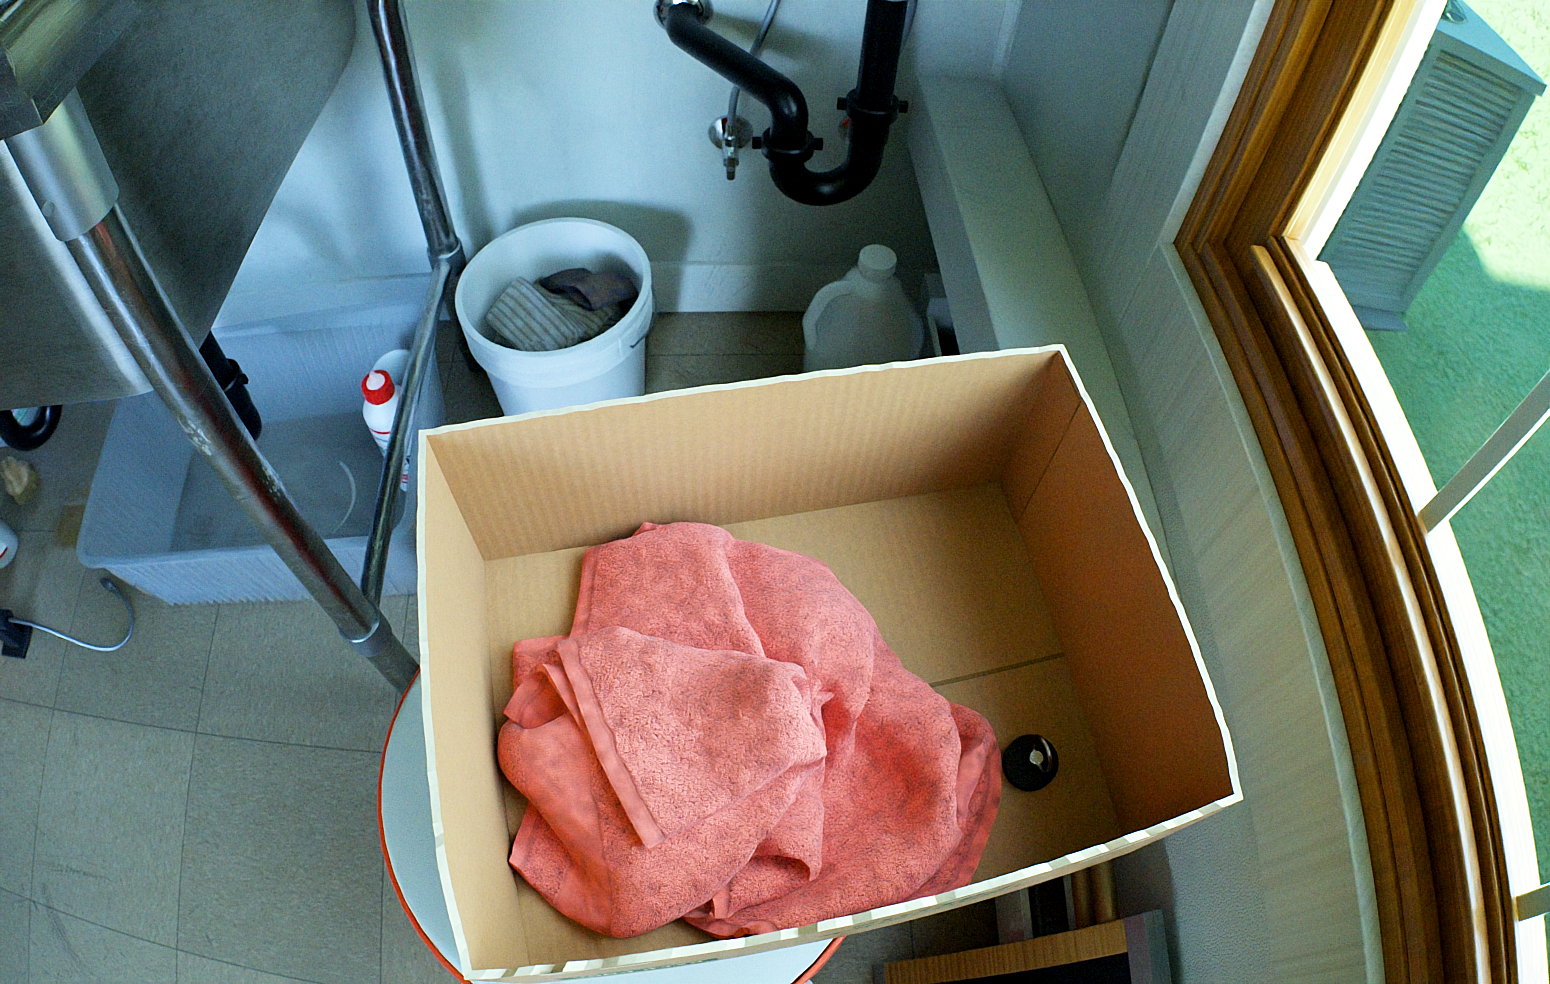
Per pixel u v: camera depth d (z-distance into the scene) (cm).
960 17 95.0
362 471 117.8
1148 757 44.7
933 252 129.5
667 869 42.3
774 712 42.9
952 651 54.5
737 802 43.8
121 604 102.7
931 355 118.6
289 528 62.3
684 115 106.7
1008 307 80.1
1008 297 80.8
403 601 107.6
